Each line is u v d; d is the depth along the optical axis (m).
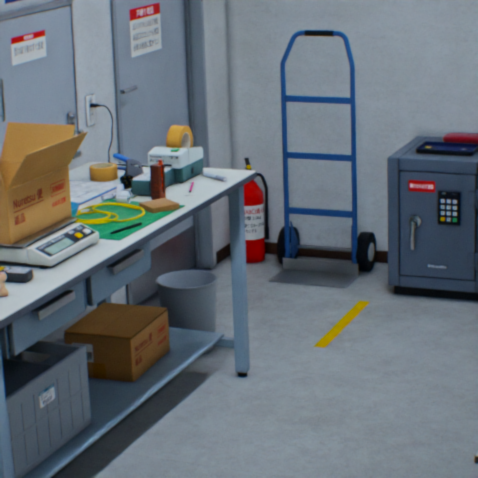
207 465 4.453
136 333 4.770
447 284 5.996
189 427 4.765
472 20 6.156
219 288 6.325
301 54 6.522
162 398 5.036
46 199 4.049
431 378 5.128
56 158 4.015
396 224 6.019
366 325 5.747
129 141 5.905
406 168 5.935
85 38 5.336
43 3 5.018
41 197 4.023
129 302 5.829
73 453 4.191
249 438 4.655
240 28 6.609
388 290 6.202
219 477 4.360
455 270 5.961
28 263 3.967
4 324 3.493
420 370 5.214
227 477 4.358
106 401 4.602
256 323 5.826
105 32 5.486
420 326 5.707
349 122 6.515
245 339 5.177
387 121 6.440
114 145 5.630
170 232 6.357
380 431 4.667
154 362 4.938
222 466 4.441
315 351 5.465
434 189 5.905
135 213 4.484
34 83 4.949
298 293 6.209
